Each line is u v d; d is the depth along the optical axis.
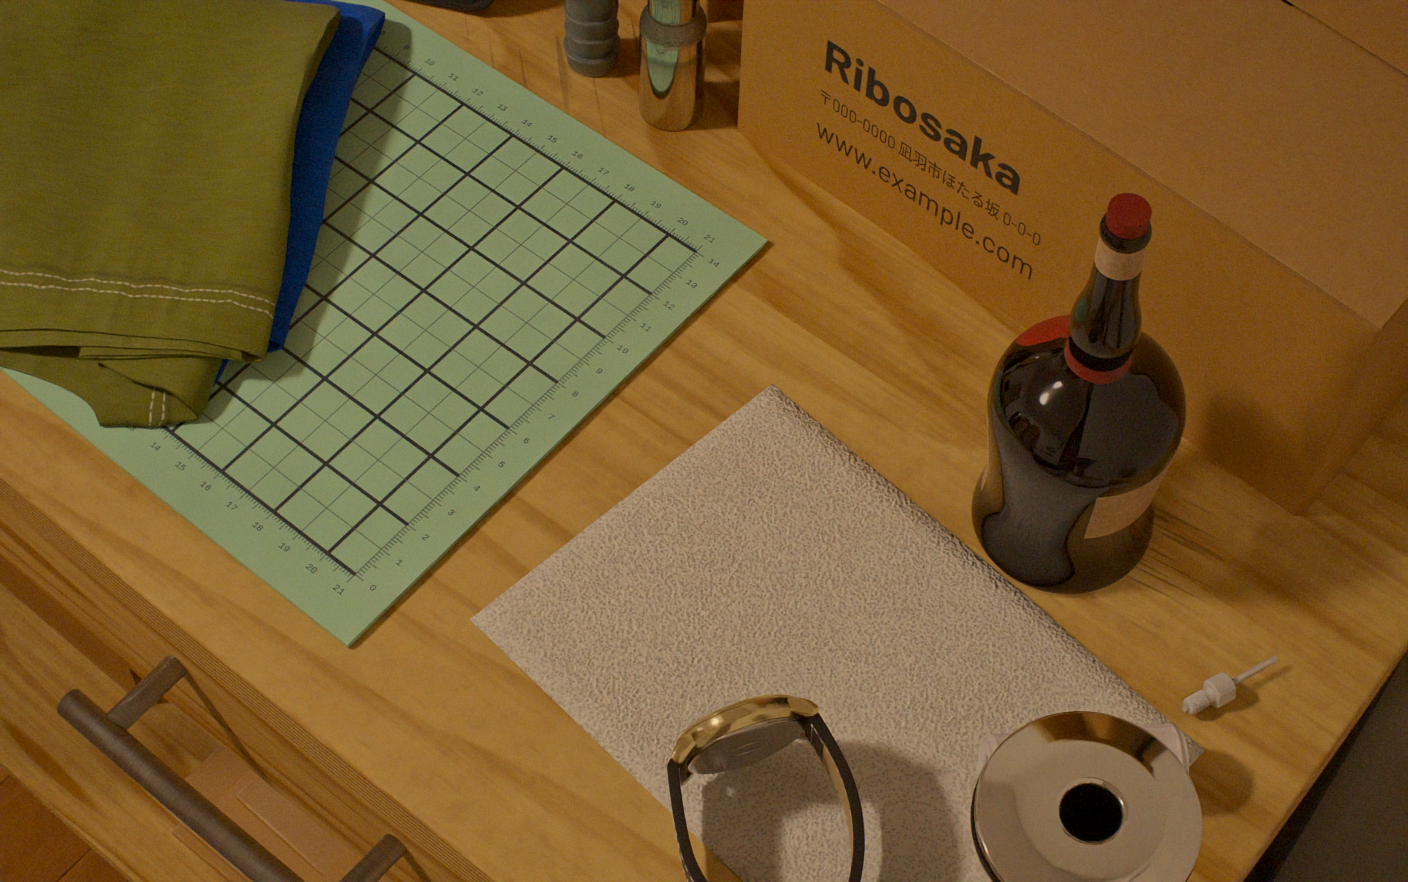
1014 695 0.729
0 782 1.630
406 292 0.814
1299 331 0.709
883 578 0.753
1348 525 0.770
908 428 0.789
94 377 0.786
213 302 0.786
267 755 0.824
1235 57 0.744
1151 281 0.747
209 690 0.817
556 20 0.896
